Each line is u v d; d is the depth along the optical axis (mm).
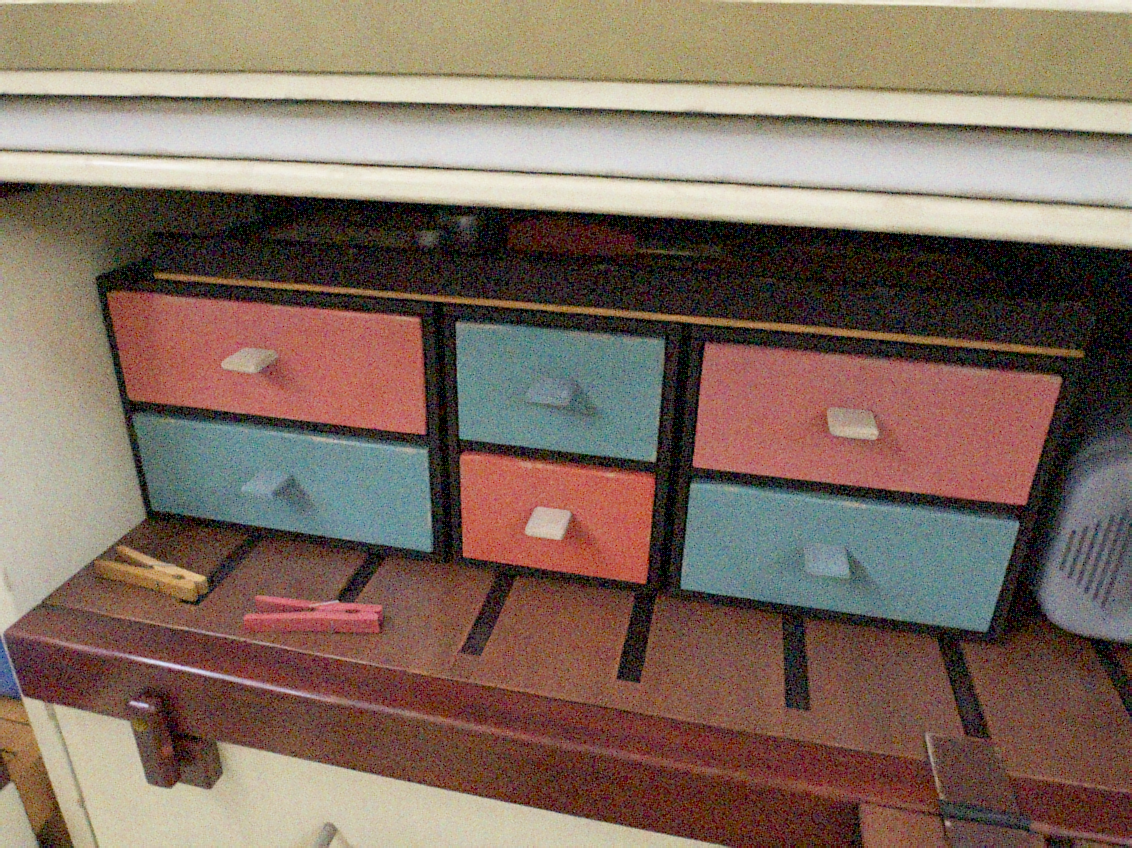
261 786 460
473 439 460
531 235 463
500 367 438
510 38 263
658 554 465
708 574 461
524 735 380
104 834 518
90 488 493
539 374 435
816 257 525
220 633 441
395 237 519
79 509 486
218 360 477
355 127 304
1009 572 422
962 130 261
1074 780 359
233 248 447
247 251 446
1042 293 411
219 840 491
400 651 432
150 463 520
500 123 291
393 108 298
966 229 264
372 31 272
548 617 459
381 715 393
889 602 443
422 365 449
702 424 425
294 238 512
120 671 424
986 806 343
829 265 506
